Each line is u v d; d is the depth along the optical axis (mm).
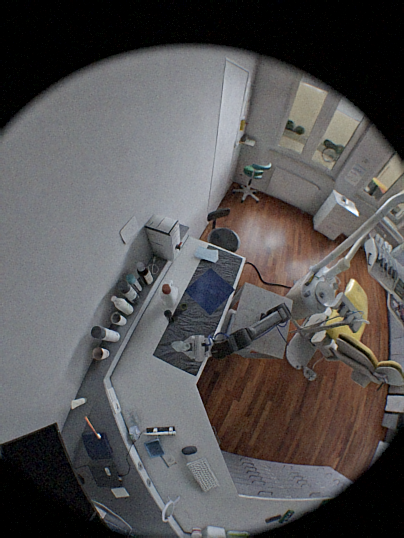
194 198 1379
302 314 1195
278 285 2052
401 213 1386
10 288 292
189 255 1259
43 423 493
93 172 394
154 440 758
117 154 433
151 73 276
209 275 1192
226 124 1145
